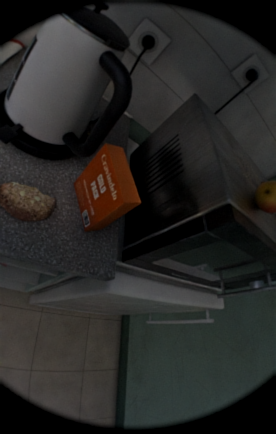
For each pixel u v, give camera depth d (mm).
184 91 519
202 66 455
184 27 379
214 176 286
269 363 539
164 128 473
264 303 646
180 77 486
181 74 479
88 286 445
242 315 692
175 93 526
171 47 423
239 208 265
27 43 407
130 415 871
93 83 250
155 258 370
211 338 751
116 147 283
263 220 338
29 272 675
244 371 593
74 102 263
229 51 413
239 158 423
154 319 1039
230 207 246
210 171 297
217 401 604
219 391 622
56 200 317
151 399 832
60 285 624
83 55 209
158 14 357
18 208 260
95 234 340
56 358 918
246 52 406
